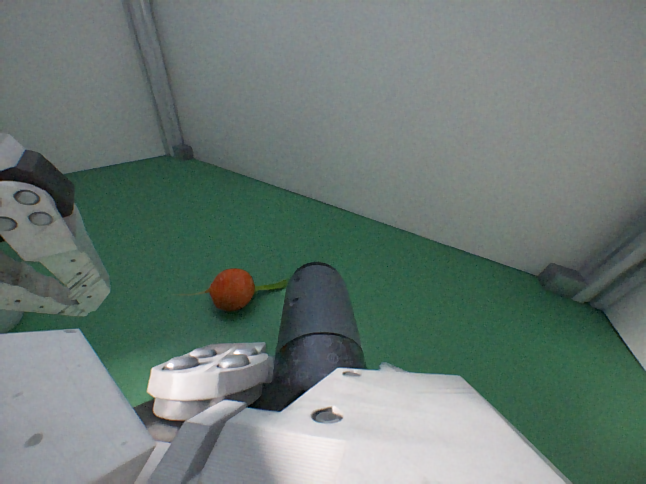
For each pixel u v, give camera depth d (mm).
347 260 373
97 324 236
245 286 251
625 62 253
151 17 508
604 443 203
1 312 211
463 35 301
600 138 289
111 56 501
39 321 231
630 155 284
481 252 425
